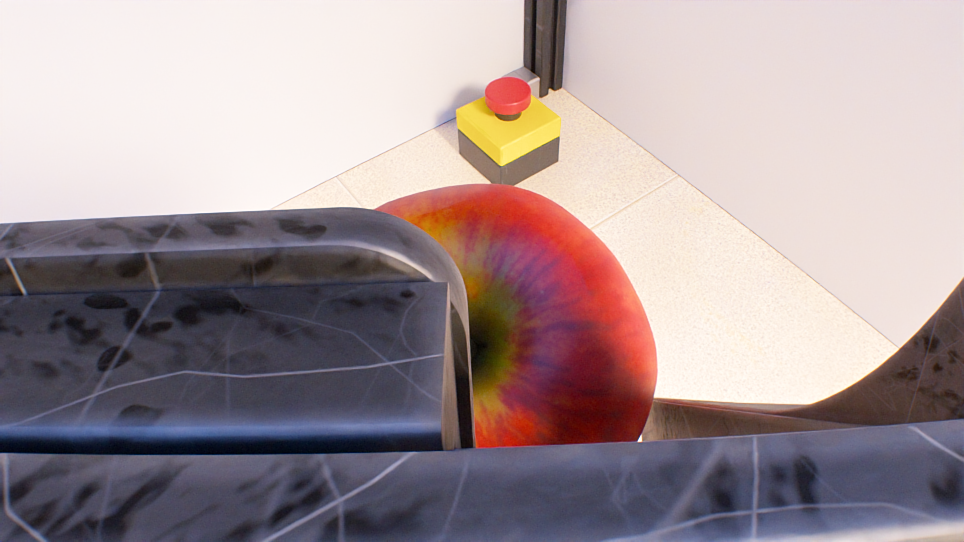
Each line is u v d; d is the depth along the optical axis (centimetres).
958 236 43.1
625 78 63.9
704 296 55.6
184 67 49.6
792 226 55.5
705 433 10.6
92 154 49.2
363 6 55.6
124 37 45.4
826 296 55.2
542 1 63.4
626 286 12.2
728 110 55.2
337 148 63.6
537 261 11.3
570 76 70.8
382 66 60.8
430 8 59.8
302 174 63.0
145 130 50.7
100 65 45.6
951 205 42.5
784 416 8.1
